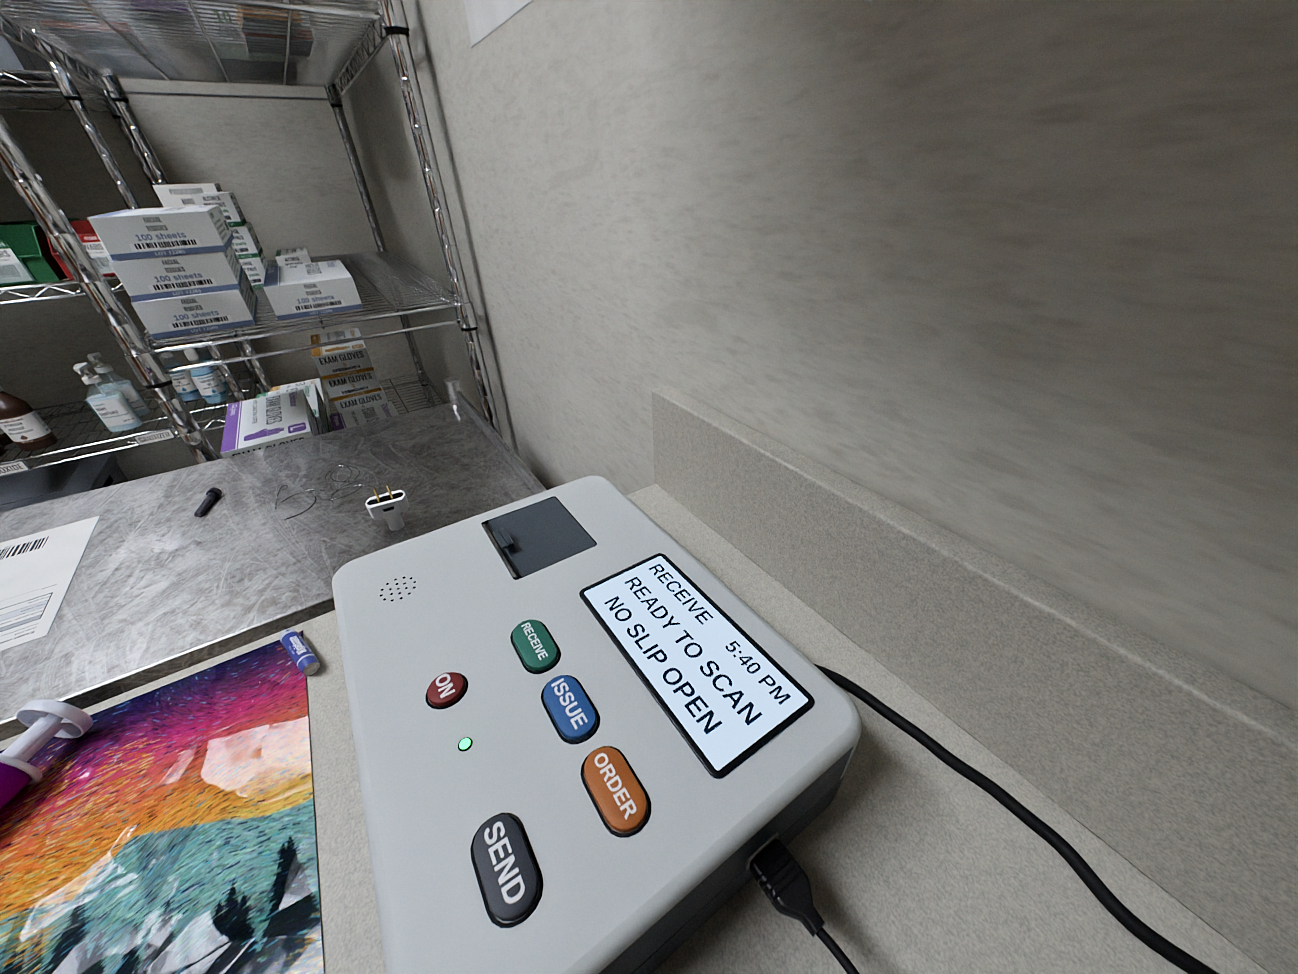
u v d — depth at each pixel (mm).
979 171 188
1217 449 160
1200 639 180
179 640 402
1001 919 196
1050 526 210
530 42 430
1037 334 190
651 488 465
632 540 301
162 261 640
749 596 346
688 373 397
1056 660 206
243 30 754
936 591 245
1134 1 143
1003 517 225
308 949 193
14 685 371
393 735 201
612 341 490
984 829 222
